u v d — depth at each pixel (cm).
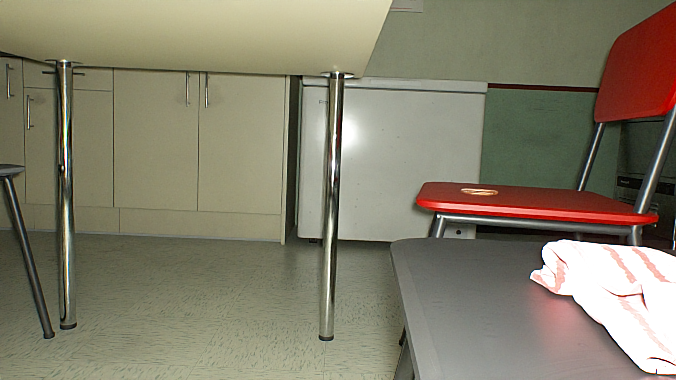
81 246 228.1
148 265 201.4
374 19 68.2
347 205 246.5
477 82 239.6
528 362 23.8
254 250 234.8
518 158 302.5
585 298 31.4
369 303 166.8
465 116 241.6
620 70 104.8
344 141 243.2
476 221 86.9
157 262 206.4
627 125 282.6
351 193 245.9
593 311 29.2
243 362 120.1
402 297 33.7
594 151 116.5
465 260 43.8
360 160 244.2
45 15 74.7
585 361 24.2
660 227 250.1
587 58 295.9
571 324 29.2
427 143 243.1
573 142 301.2
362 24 71.6
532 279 37.7
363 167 244.5
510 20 293.9
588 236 306.5
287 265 210.6
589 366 23.7
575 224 83.5
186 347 127.1
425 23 294.4
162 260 209.9
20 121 244.0
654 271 33.5
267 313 153.5
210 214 254.9
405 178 244.9
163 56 111.8
